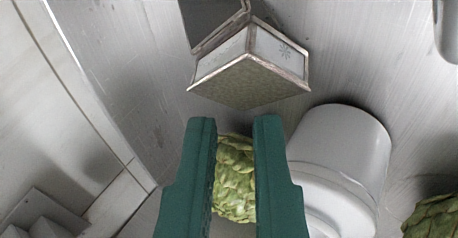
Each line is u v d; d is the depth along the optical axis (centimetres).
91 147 29.1
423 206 17.3
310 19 15.9
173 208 6.9
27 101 19.8
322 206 14.7
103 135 30.3
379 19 12.9
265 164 7.9
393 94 15.7
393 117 17.0
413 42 12.4
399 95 15.4
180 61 28.9
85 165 29.2
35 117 21.1
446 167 16.2
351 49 15.6
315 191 14.3
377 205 14.9
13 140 19.5
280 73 15.1
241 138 28.6
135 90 29.7
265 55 14.9
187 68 29.1
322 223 14.4
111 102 27.0
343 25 14.7
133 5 24.2
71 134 25.8
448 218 13.8
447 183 17.1
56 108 23.0
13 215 20.6
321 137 17.1
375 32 13.6
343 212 13.9
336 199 13.6
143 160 36.1
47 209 24.8
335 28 15.2
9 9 15.1
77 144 27.0
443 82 12.5
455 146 14.5
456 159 15.1
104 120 29.6
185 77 30.8
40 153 22.8
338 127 17.1
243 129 31.5
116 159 33.9
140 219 40.7
